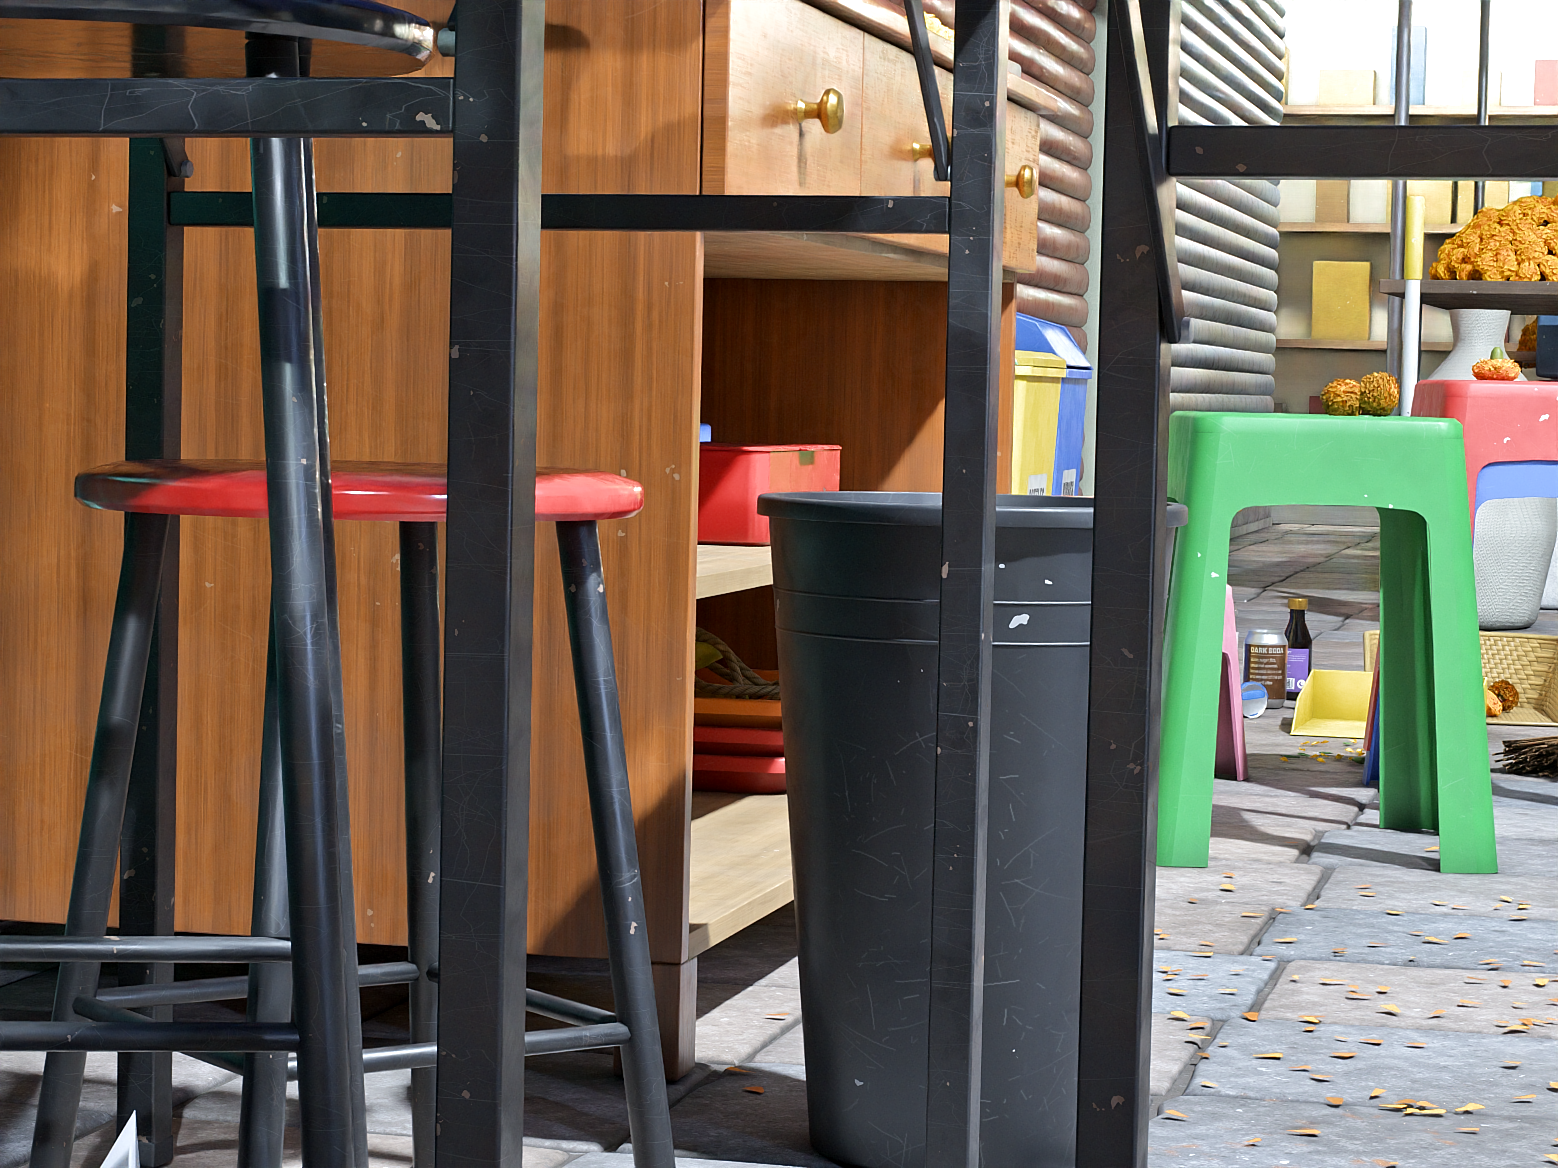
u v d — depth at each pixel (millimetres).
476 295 1207
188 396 2390
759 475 2820
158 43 1405
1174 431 3652
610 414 2317
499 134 1202
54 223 2408
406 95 1214
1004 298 3445
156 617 2025
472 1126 1222
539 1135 2168
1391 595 3773
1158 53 1348
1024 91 3273
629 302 2311
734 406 3517
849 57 2625
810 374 3496
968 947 1891
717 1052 2444
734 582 2471
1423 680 3778
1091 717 1367
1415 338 5000
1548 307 8496
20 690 2431
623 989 1770
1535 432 3946
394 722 2365
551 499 1688
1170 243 1329
